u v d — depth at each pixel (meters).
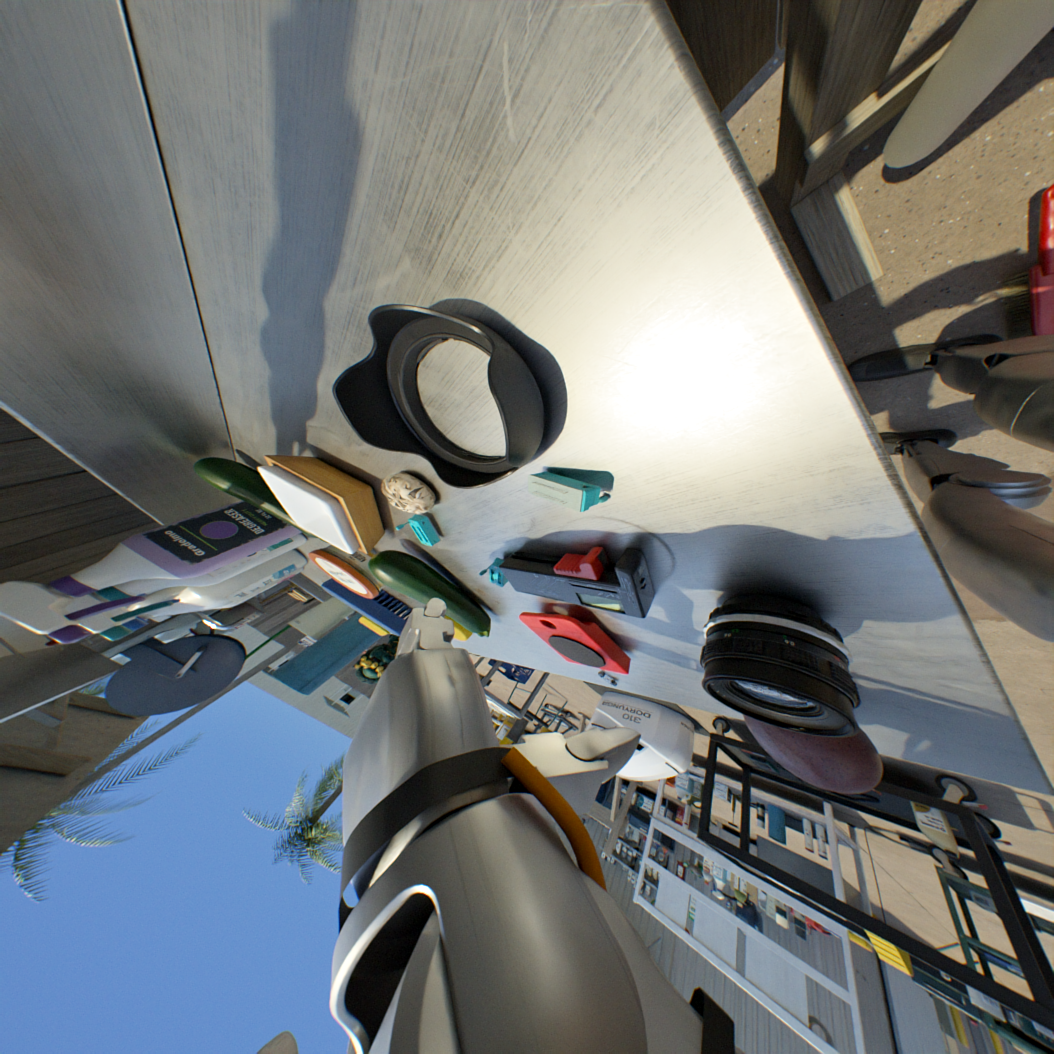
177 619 1.326
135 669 1.371
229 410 0.312
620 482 0.151
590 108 0.075
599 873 0.080
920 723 0.177
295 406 0.245
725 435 0.114
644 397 0.117
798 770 0.173
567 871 0.076
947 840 1.393
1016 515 0.374
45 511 0.553
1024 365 0.322
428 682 0.123
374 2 0.078
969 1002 1.744
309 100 0.099
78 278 0.162
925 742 0.187
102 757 1.874
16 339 0.172
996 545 0.337
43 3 0.096
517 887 0.068
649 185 0.079
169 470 0.368
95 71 0.111
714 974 4.906
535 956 0.058
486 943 0.059
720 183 0.074
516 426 0.116
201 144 0.126
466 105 0.084
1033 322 0.499
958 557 0.365
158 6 0.099
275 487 0.279
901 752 0.205
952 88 0.279
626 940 0.068
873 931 1.261
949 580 0.115
